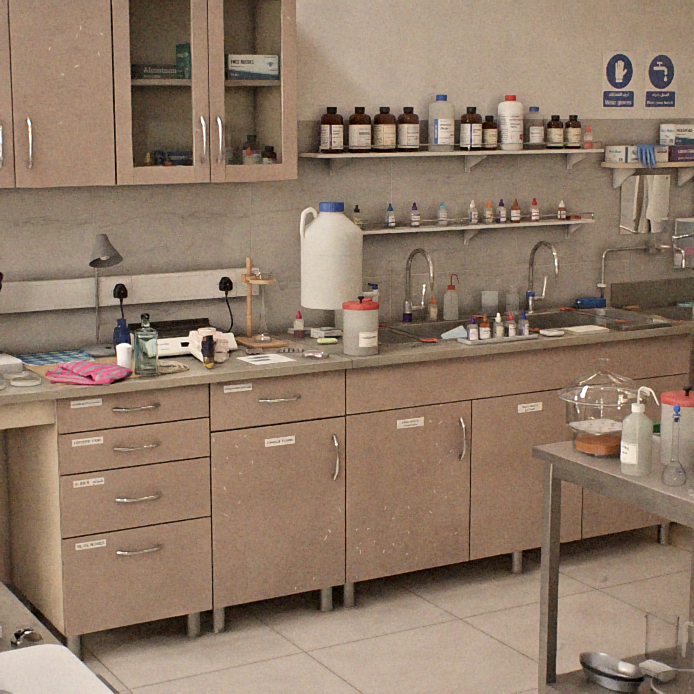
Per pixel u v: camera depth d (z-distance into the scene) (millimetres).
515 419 5142
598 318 5842
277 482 4686
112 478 4391
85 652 4537
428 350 4880
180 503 4521
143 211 4947
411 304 5466
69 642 4456
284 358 4720
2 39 4299
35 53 4356
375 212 5415
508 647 4584
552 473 3707
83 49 4429
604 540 5705
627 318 5709
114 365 4417
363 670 4397
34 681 1629
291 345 4976
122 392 4365
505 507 5180
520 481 5197
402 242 5496
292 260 5268
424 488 4987
